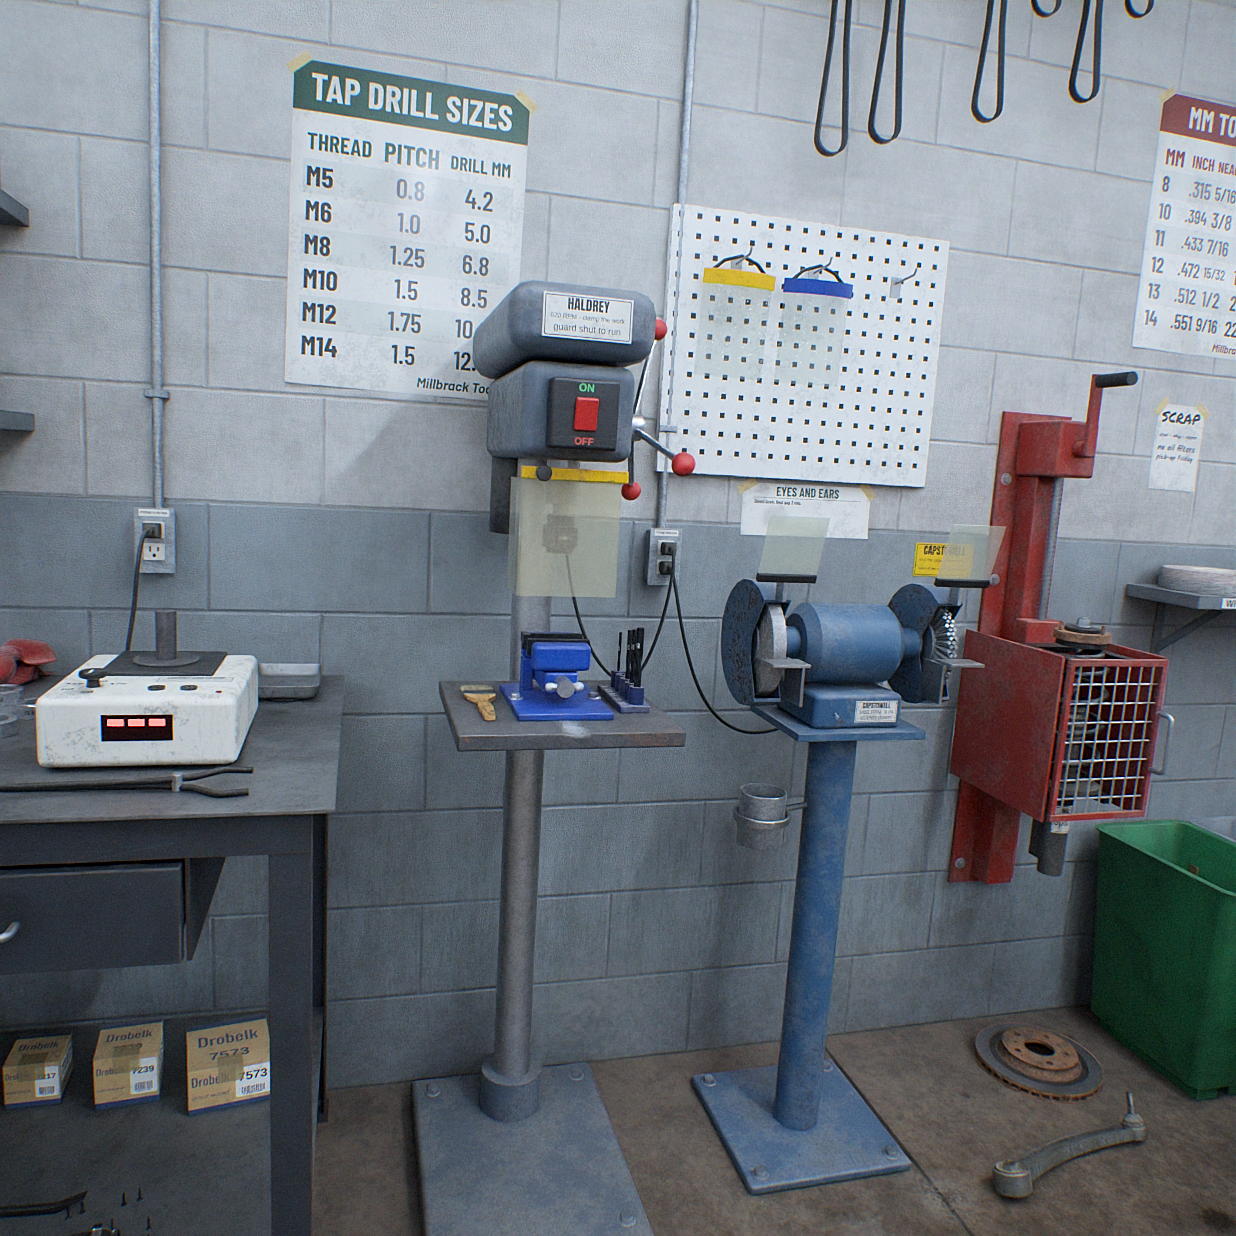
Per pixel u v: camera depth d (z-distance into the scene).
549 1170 1.721
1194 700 2.402
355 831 1.902
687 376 1.903
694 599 2.006
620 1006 2.122
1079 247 2.104
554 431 1.338
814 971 1.854
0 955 1.082
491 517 1.781
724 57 1.837
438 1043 2.024
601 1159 1.756
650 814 2.062
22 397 1.626
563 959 2.066
